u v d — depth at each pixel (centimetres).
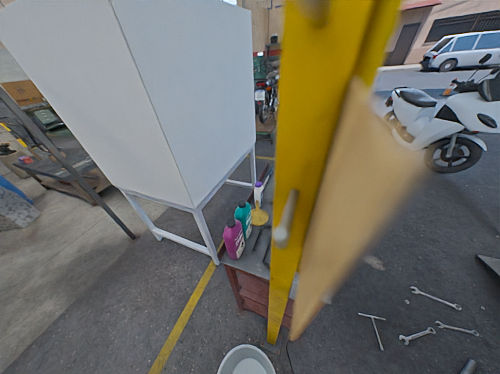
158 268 169.8
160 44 64.3
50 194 301.5
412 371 101.3
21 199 238.9
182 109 80.8
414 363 103.7
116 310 143.7
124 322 136.3
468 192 206.3
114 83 67.4
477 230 166.9
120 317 139.3
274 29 521.6
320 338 116.9
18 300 158.9
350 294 135.5
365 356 108.1
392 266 148.8
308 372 105.3
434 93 547.7
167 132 75.6
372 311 125.6
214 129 108.4
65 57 69.5
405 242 164.7
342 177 9.3
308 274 15.3
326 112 15.4
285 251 33.3
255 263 76.8
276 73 371.2
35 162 269.2
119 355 120.7
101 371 115.2
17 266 188.9
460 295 127.7
